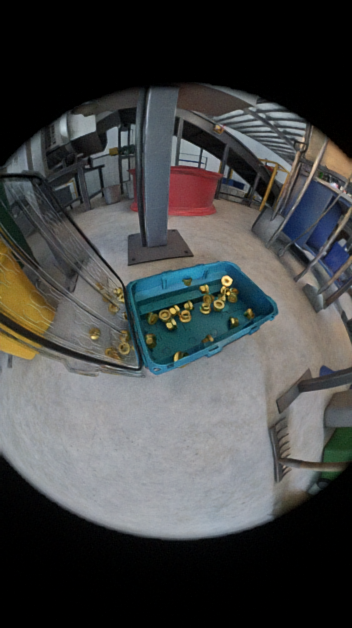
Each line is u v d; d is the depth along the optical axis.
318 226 0.483
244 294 0.438
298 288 0.597
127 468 0.158
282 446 0.180
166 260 0.570
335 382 0.147
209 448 0.220
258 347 0.390
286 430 0.220
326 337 0.429
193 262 0.578
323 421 0.185
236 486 0.113
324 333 0.442
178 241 0.651
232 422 0.264
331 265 0.528
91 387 0.282
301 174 0.300
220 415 0.277
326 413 0.195
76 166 0.503
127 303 0.304
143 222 0.487
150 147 0.186
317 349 0.390
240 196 1.661
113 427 0.232
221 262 0.461
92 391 0.277
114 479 0.118
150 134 0.134
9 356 0.218
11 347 0.163
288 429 0.221
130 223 0.793
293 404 0.273
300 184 0.385
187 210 0.908
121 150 0.856
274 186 1.327
